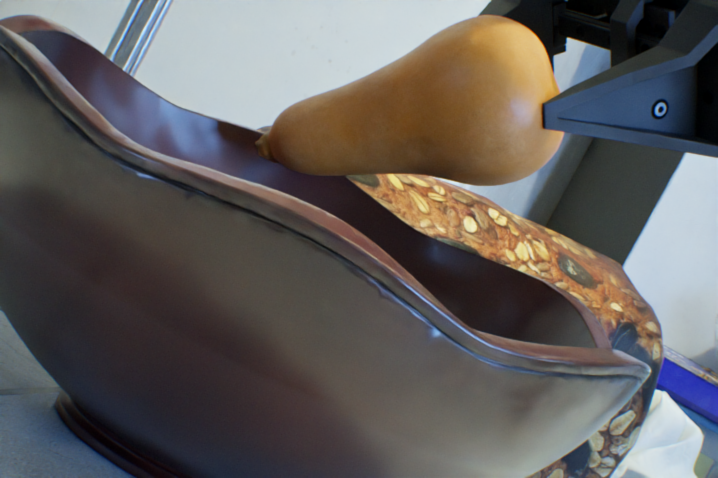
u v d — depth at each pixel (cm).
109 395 57.7
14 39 56.2
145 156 52.6
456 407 55.0
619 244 292.0
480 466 58.0
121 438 61.8
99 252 54.0
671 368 219.2
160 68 227.8
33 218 55.4
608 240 292.5
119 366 56.0
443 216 89.1
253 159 76.7
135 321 54.4
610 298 94.9
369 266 52.0
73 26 231.1
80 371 57.8
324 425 55.0
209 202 52.0
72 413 63.3
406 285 52.4
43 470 57.2
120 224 53.3
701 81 72.3
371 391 54.0
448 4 218.6
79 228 54.2
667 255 239.9
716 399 217.5
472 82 68.9
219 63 225.8
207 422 56.0
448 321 53.1
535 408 56.5
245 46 225.0
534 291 73.0
